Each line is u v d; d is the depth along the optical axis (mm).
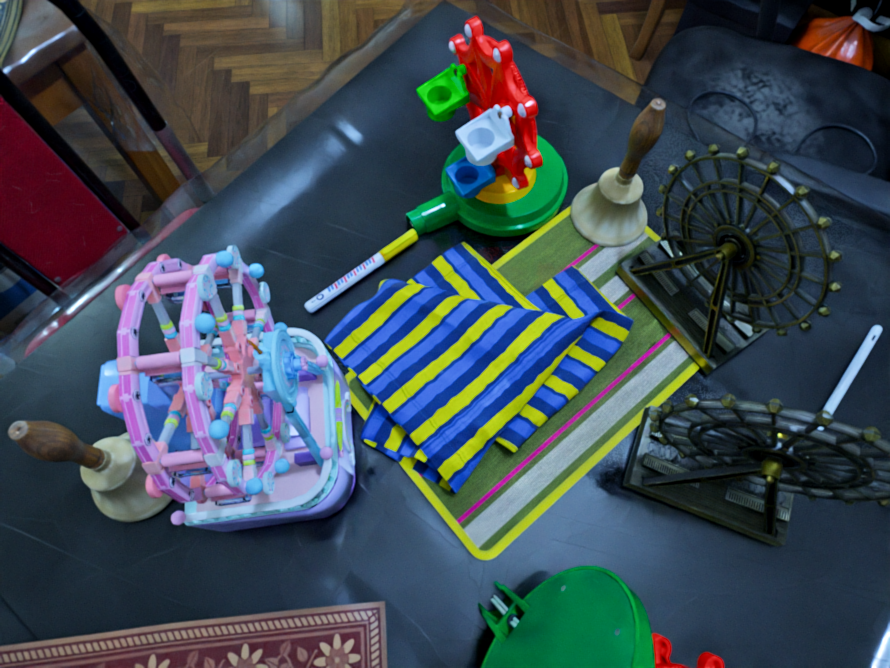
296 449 459
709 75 1087
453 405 525
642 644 324
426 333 560
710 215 491
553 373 549
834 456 377
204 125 1662
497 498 511
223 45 1788
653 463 499
